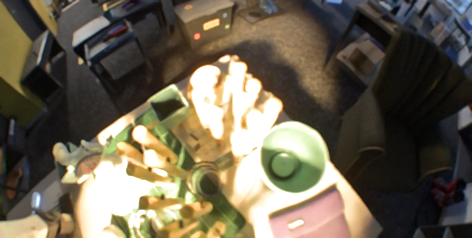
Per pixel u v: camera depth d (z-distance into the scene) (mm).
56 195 368
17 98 971
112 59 1683
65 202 355
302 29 1903
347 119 1078
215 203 399
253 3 2180
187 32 1489
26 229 152
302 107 1384
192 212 217
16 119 1019
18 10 1071
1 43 712
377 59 1183
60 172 336
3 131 792
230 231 366
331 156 1186
